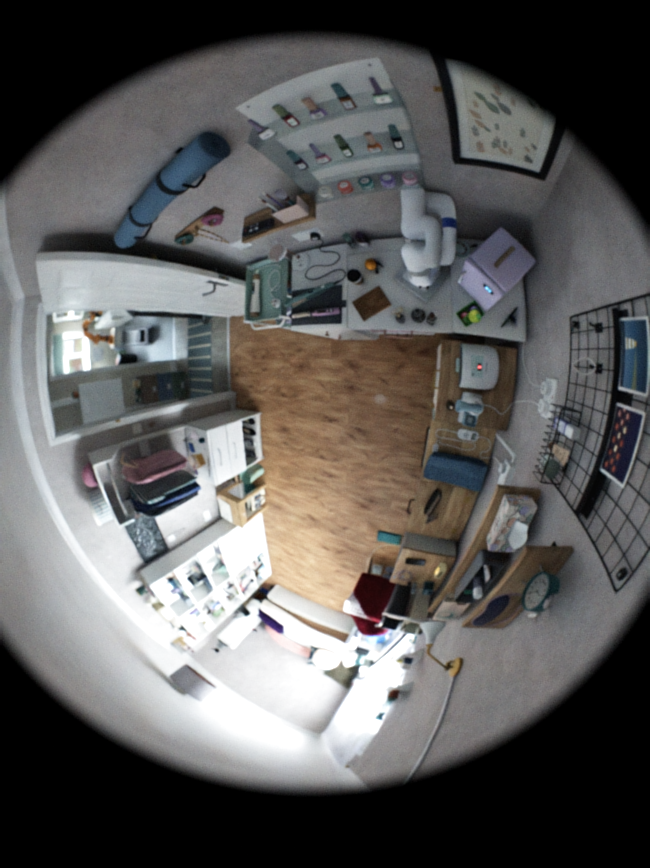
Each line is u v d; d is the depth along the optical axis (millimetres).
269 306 1224
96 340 2638
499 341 951
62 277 443
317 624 2507
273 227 641
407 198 406
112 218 402
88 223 345
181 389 3097
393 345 1646
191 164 247
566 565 196
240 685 1619
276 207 558
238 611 3111
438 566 1171
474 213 466
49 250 318
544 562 241
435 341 1477
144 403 2573
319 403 2084
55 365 2958
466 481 1120
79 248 458
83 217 295
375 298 935
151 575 1469
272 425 2424
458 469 1126
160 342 3401
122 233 441
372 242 869
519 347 752
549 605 141
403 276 836
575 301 268
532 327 592
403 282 849
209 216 591
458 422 983
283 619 2583
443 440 1188
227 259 1113
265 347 2248
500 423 866
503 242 418
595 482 190
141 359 4016
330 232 855
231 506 2328
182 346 3027
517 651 155
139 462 1493
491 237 436
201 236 785
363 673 1634
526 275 545
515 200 282
